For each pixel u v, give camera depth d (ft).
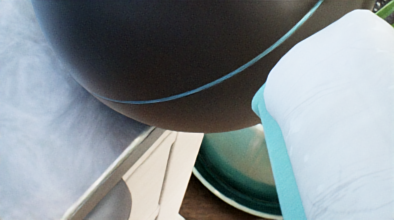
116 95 0.794
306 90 0.193
